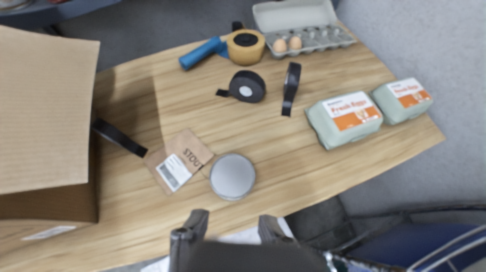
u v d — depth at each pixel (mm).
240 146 388
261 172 362
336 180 349
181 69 499
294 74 373
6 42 210
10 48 208
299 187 346
